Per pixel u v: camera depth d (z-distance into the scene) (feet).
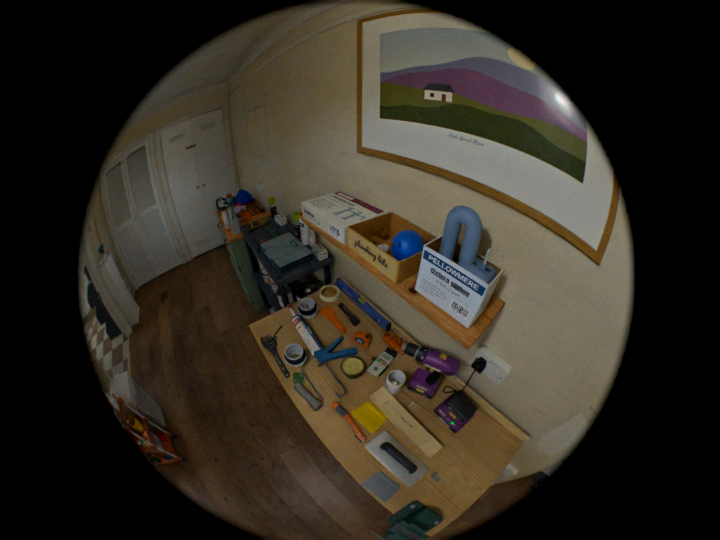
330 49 2.052
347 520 2.735
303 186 4.307
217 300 7.622
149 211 6.925
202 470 3.105
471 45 0.905
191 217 8.621
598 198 0.806
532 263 1.565
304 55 2.462
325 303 3.997
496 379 2.165
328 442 2.258
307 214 3.003
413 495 1.673
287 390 2.773
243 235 5.101
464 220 1.471
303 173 4.099
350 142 2.749
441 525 1.210
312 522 2.618
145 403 3.318
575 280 1.238
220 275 8.697
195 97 5.559
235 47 2.633
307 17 1.766
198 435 3.890
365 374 3.002
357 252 2.446
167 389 4.669
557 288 1.412
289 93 3.295
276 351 3.198
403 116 1.902
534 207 1.338
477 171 1.619
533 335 1.739
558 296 1.420
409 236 2.113
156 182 6.530
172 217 7.929
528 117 1.008
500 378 2.109
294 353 3.177
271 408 4.893
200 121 6.482
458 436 2.224
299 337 3.450
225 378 5.370
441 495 1.613
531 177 1.252
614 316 0.884
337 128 2.808
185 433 3.803
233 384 5.269
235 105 6.261
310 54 2.361
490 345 2.249
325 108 2.787
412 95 1.685
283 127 4.000
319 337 3.463
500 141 1.317
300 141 3.710
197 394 4.820
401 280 2.124
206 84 5.231
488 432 2.184
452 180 1.844
